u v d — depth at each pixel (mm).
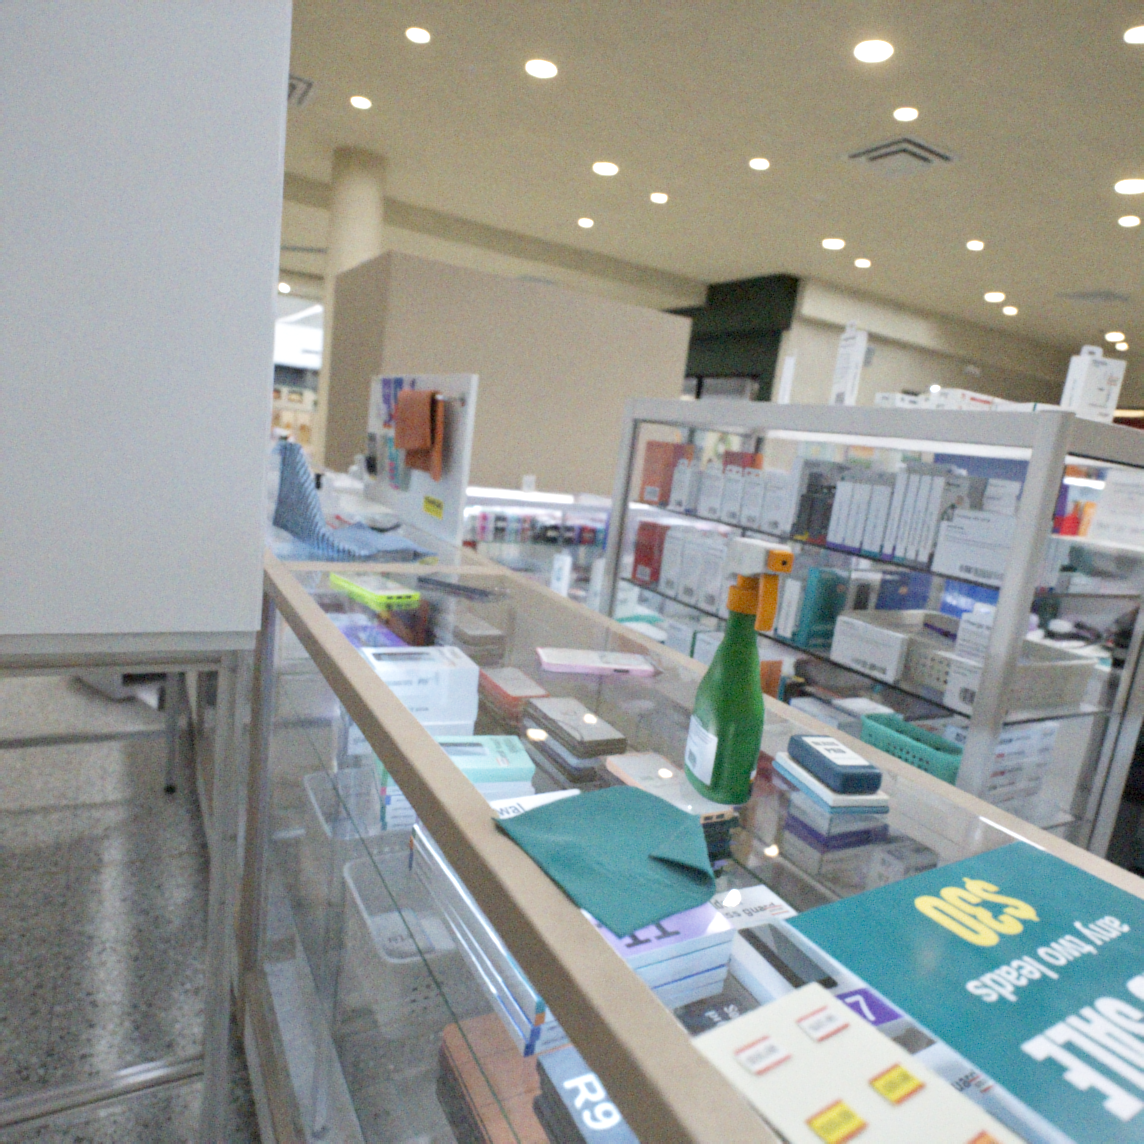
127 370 961
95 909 1881
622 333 3567
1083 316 9458
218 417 1021
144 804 2376
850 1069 389
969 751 1236
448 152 6502
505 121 5693
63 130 881
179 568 1038
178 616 1051
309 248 9957
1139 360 11184
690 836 583
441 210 8328
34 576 962
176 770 2457
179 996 1645
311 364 17836
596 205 7456
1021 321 10165
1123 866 2747
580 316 3447
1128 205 5793
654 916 495
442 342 3179
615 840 584
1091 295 8364
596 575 2449
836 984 716
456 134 6073
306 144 6750
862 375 10133
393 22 4459
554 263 9222
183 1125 1358
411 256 3046
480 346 3259
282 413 11411
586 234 8563
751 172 6090
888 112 4796
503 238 8864
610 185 6822
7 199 872
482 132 5963
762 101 4862
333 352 3778
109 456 972
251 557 1079
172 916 1890
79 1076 1428
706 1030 608
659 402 1975
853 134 5171
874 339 10094
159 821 2294
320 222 8463
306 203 7827
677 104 5055
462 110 5591
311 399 11683
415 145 6434
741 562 659
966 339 10733
